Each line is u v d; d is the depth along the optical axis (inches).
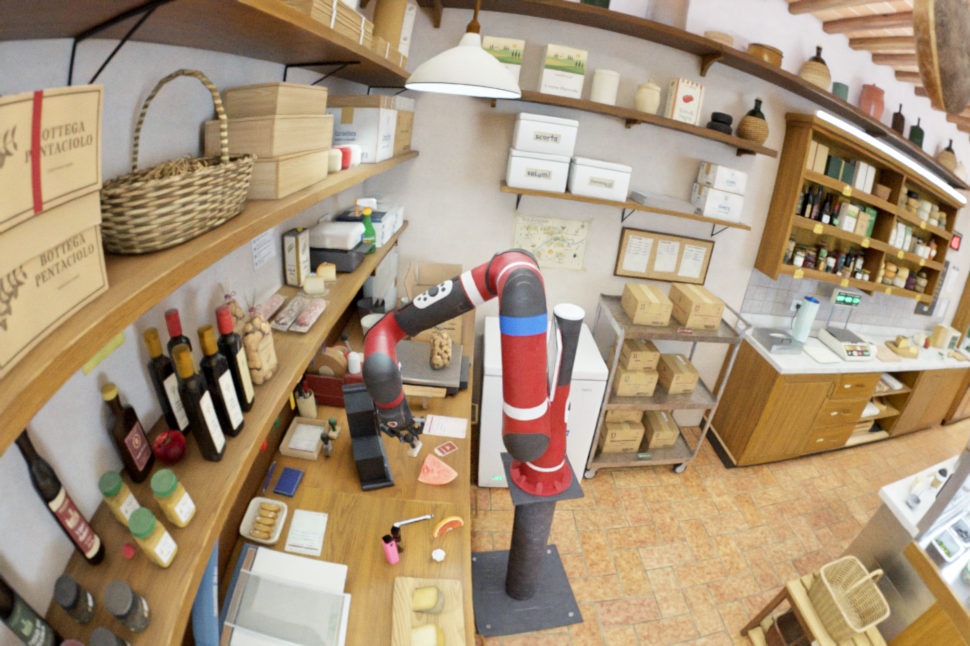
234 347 23.20
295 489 38.29
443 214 85.57
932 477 54.21
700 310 86.83
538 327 34.73
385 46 41.50
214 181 16.69
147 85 14.86
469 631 29.35
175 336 20.52
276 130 24.42
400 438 43.34
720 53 72.18
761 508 92.33
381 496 41.90
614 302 95.38
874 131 88.96
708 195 84.15
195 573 12.70
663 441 102.41
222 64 23.40
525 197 87.23
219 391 20.88
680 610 64.73
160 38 13.30
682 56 78.98
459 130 78.90
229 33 17.48
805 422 100.18
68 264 6.99
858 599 45.05
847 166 88.21
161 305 21.71
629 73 79.30
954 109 23.55
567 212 90.14
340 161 40.44
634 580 71.25
